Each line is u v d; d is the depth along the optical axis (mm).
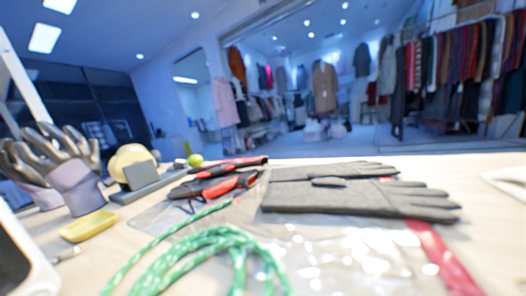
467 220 172
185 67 5027
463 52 1669
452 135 2527
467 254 139
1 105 960
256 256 176
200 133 7913
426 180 258
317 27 4649
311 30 4763
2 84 765
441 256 135
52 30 2876
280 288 139
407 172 294
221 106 3122
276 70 6423
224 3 3039
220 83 3069
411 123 3557
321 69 3303
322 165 372
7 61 530
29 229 355
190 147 5084
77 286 182
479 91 1728
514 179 201
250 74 4667
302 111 6352
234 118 3320
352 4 3847
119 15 2852
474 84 1758
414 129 3267
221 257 184
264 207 246
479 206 187
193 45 3779
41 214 436
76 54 3758
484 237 150
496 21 1544
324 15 4093
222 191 335
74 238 256
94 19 2836
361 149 2684
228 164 390
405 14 4834
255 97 4446
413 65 1896
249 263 170
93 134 4274
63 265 220
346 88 9268
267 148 4211
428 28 3532
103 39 3411
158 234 248
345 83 9030
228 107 3171
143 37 3598
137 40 3666
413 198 203
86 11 2641
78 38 3237
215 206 284
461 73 1738
